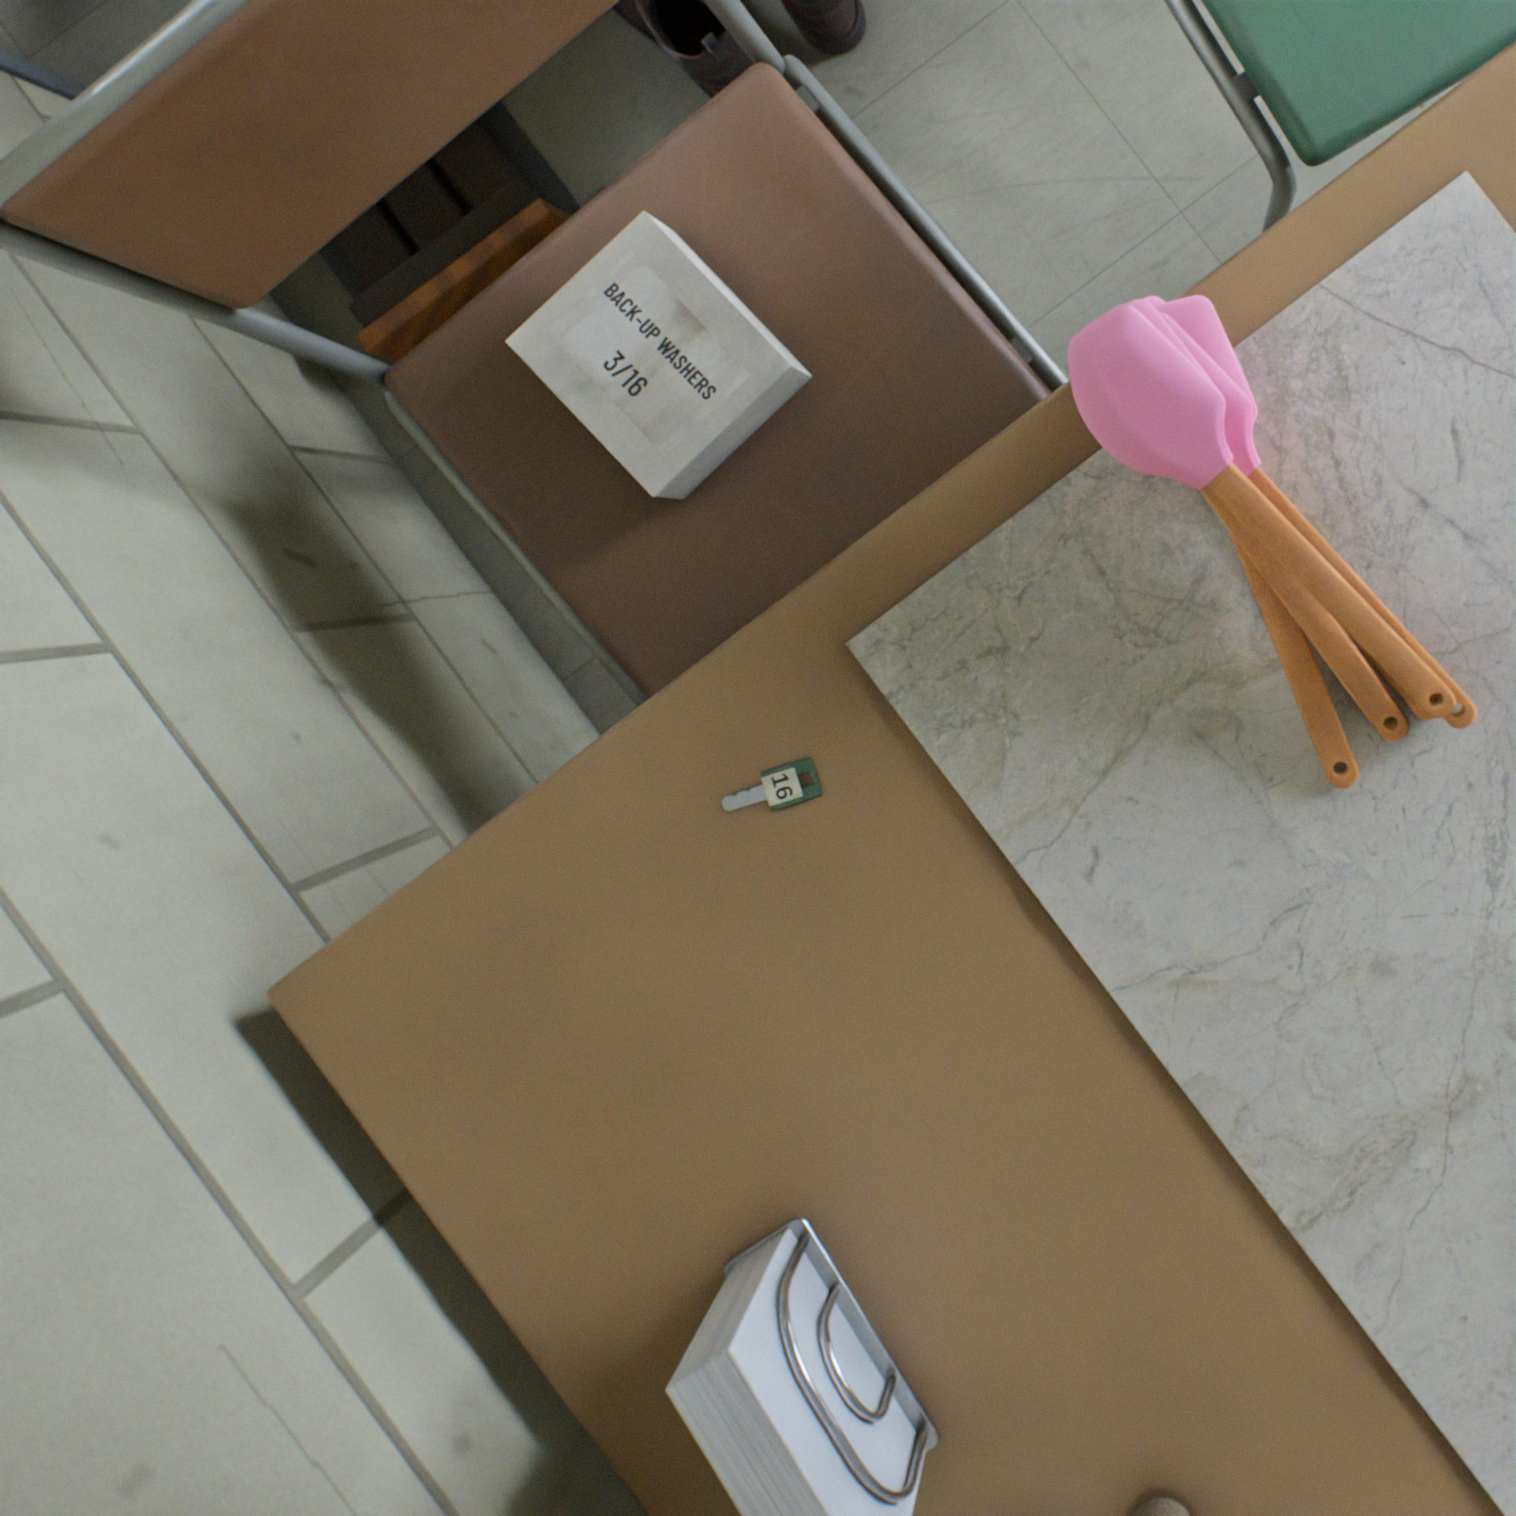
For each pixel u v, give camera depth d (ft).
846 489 3.673
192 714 3.225
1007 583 2.704
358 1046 2.686
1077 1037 2.683
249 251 3.024
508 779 4.306
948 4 5.212
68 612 3.091
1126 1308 2.666
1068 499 2.709
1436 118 2.743
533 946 2.691
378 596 4.361
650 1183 2.676
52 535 3.215
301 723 3.569
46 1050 2.336
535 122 5.200
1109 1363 2.662
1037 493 2.719
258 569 3.871
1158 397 2.453
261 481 4.205
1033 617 2.701
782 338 3.687
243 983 2.814
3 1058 2.261
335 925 3.170
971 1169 2.675
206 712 3.273
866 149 3.824
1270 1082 2.670
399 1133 2.680
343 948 2.692
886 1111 2.679
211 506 3.876
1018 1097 2.680
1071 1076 2.681
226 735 3.281
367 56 2.822
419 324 4.899
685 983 2.688
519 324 3.689
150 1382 2.119
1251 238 5.180
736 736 2.704
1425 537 2.705
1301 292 2.732
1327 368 2.716
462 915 2.694
